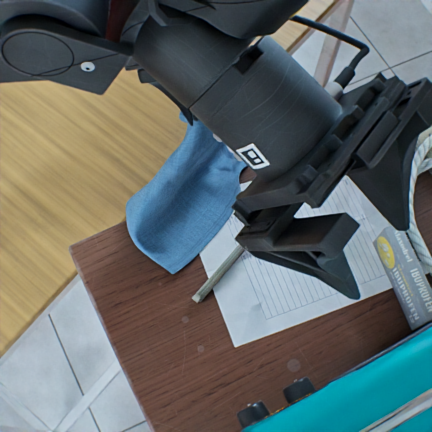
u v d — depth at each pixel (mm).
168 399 564
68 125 753
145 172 728
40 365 1388
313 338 590
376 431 376
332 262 300
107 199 714
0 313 656
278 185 282
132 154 738
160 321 595
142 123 755
